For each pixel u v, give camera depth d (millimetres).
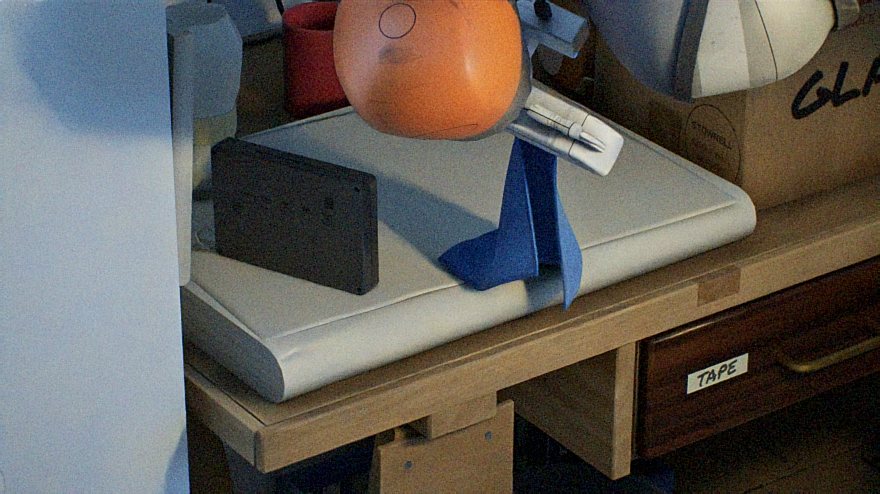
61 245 1900
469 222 2196
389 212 2213
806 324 2307
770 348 2290
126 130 1895
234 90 2198
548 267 2133
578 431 2277
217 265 2122
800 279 2276
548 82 2595
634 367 2225
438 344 2085
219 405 2022
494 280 2056
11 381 1921
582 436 2274
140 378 1992
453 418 2124
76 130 1869
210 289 2085
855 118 2351
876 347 2318
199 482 2795
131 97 1886
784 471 3030
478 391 2093
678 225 2207
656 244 2191
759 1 1708
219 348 2068
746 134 2282
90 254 1918
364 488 3094
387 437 2146
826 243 2278
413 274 2107
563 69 2507
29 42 1817
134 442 2012
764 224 2303
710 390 2264
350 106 2416
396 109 1722
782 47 1727
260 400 2022
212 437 2781
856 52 2317
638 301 2172
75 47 1841
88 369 1959
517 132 1953
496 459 2206
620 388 2212
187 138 1949
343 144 2339
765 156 2305
